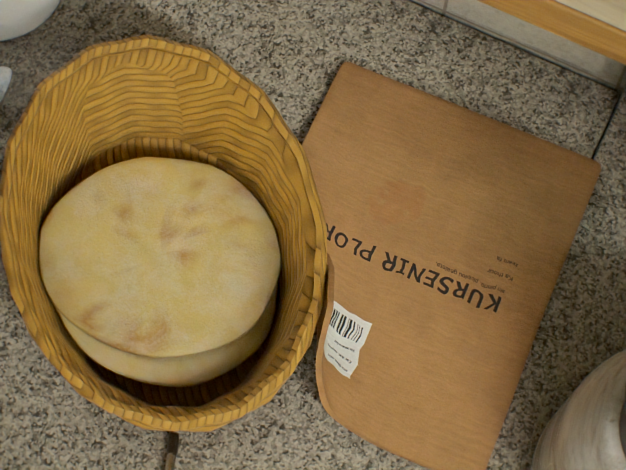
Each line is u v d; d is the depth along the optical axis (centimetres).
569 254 122.0
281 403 116.2
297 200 114.6
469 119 125.8
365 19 129.6
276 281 117.2
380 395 116.1
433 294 119.7
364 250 120.9
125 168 119.1
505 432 116.0
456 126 125.5
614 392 102.1
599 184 124.5
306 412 116.0
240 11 129.4
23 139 114.5
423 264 120.6
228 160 122.0
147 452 114.3
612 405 101.6
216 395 115.4
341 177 122.9
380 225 121.8
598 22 59.9
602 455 100.8
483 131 125.4
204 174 120.1
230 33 128.5
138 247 116.2
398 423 115.4
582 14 59.9
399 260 120.7
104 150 122.8
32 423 114.8
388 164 123.9
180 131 122.8
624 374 102.6
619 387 102.1
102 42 127.7
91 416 115.2
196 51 117.2
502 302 119.6
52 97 116.1
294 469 114.3
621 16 58.9
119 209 117.3
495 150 124.8
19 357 116.8
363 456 114.9
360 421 114.7
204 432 115.1
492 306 119.5
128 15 128.8
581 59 127.1
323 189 121.9
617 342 119.2
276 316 117.3
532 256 121.2
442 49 128.7
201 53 117.1
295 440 115.2
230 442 114.9
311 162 122.3
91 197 117.5
